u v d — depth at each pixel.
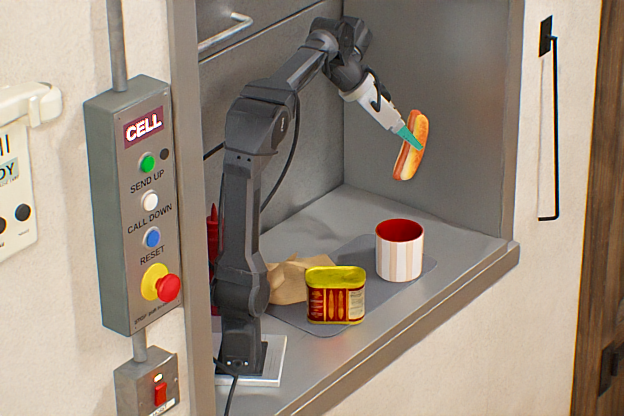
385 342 2.903
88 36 2.137
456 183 3.171
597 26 3.243
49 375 2.275
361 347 2.855
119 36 2.145
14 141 2.023
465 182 3.156
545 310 3.441
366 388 2.960
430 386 3.146
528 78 3.087
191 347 2.491
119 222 2.214
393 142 3.230
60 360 2.284
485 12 2.969
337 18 3.176
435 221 3.219
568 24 3.147
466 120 3.094
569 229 3.415
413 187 3.244
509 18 2.946
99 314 2.320
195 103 2.324
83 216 2.233
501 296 3.266
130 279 2.264
